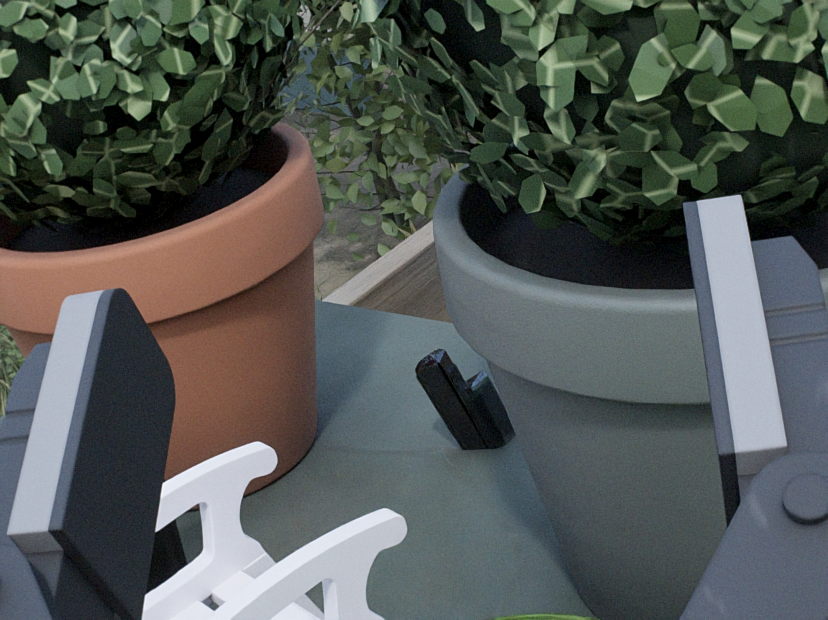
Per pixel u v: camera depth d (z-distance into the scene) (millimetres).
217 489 376
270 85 505
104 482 157
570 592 428
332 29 3539
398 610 435
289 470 517
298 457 519
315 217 485
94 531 152
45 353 168
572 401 345
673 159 293
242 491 382
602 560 384
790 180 299
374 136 3633
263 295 469
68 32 394
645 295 315
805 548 122
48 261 437
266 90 470
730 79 276
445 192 389
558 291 324
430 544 463
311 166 486
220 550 382
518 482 487
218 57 415
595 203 316
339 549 334
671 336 314
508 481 489
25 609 137
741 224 150
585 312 320
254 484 505
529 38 291
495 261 344
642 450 343
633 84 277
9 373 3516
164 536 445
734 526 125
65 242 488
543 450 373
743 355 139
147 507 168
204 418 479
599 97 295
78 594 149
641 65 276
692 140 293
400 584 446
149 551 166
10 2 391
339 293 835
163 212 463
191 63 413
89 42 399
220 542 381
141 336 174
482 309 347
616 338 319
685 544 360
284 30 453
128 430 166
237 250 450
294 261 480
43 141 407
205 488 373
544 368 337
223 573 384
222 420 482
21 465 157
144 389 172
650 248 344
